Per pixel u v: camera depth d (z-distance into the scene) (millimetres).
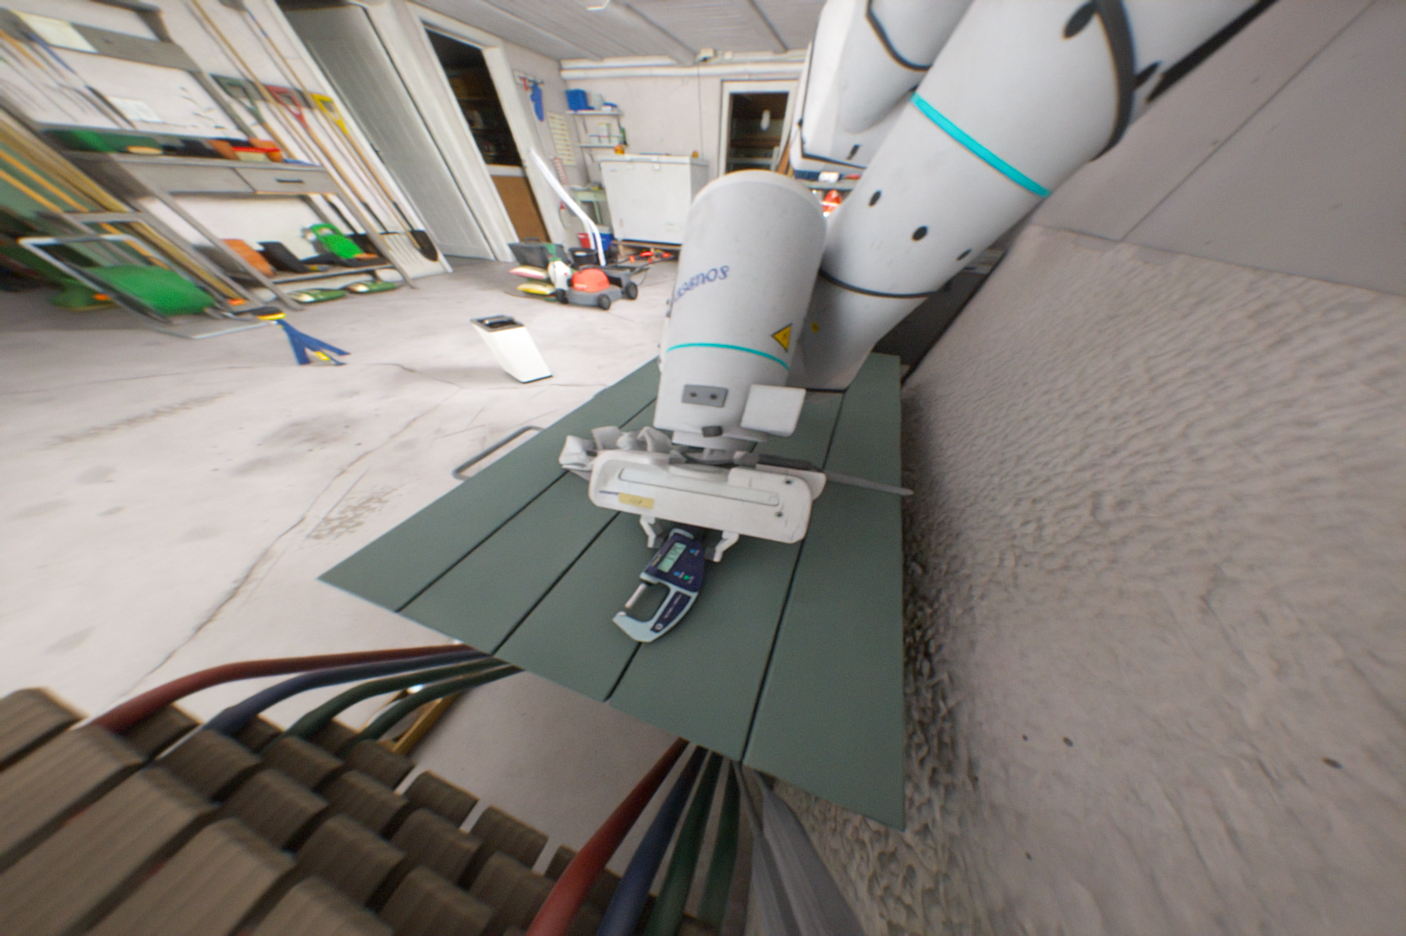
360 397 1353
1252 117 231
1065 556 223
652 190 3468
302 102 2052
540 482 348
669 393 201
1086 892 146
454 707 575
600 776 515
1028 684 210
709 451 381
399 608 242
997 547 286
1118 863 142
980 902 184
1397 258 139
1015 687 216
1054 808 170
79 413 1193
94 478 954
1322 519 129
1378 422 127
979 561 298
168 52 1629
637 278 3287
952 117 135
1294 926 102
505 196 3793
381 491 958
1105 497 214
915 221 165
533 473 358
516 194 3830
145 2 1568
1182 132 287
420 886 158
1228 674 136
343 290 2551
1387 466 121
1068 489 243
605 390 508
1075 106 121
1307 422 144
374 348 1735
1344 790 104
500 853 190
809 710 203
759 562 283
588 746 542
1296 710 117
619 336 2011
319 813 178
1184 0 98
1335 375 143
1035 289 415
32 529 816
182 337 1747
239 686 586
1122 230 305
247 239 2090
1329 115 186
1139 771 148
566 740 547
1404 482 116
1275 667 126
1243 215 208
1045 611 219
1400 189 147
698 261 172
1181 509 173
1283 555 136
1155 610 167
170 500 903
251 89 1884
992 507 314
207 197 1911
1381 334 135
